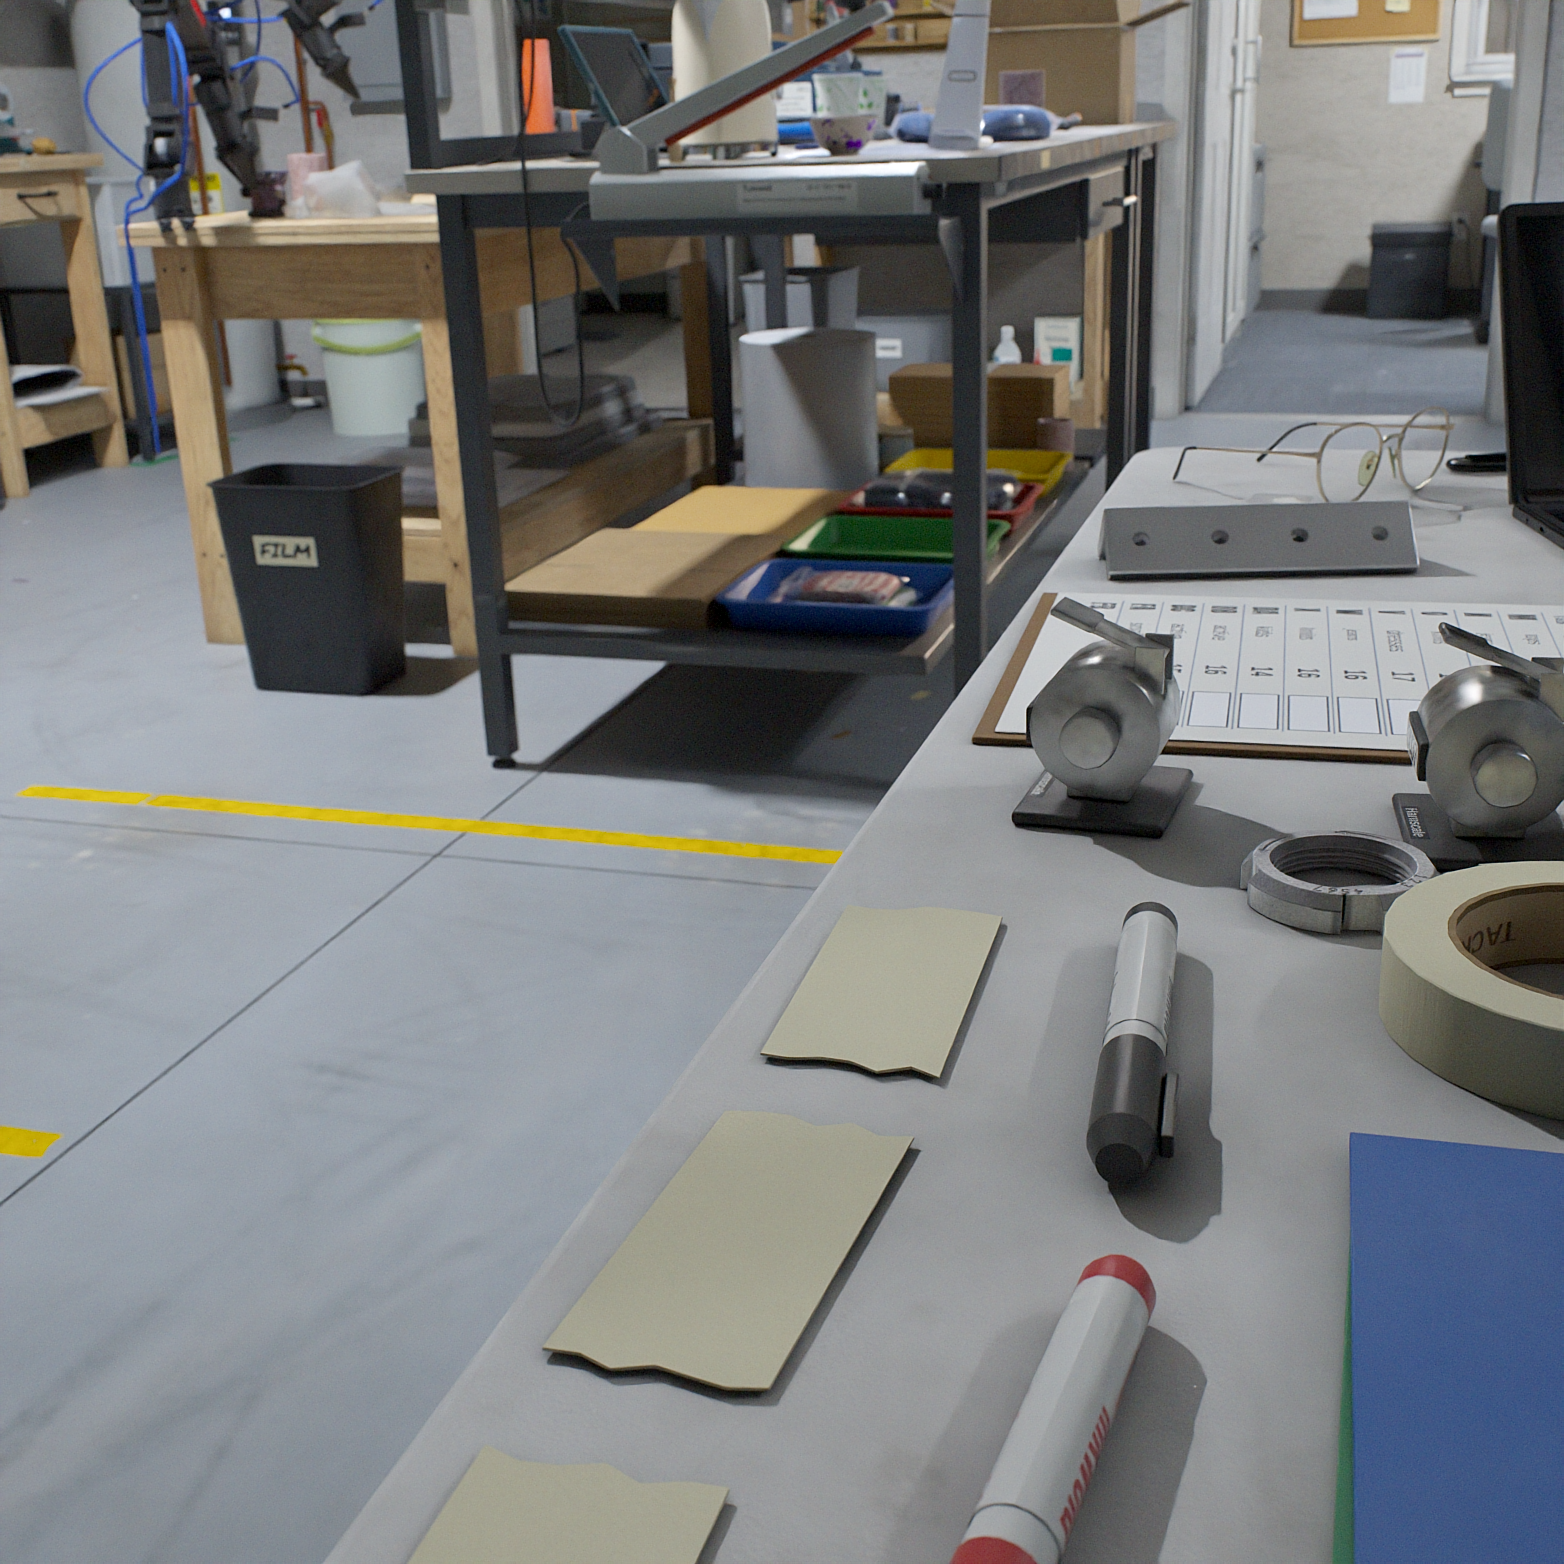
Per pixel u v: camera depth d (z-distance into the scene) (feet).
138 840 9.021
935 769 2.318
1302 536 3.192
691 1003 7.181
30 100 19.874
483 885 8.347
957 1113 1.535
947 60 8.799
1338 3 26.392
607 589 9.662
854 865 2.038
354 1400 5.033
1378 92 26.654
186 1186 6.074
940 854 2.059
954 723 2.485
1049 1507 1.037
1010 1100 1.552
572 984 7.373
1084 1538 1.080
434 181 8.747
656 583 9.746
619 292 30.931
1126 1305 1.210
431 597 13.339
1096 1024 1.672
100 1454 4.864
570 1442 1.173
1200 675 2.599
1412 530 3.160
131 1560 4.502
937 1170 1.455
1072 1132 1.501
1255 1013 1.681
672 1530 1.088
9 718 10.960
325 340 19.814
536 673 11.451
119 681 11.607
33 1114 6.552
